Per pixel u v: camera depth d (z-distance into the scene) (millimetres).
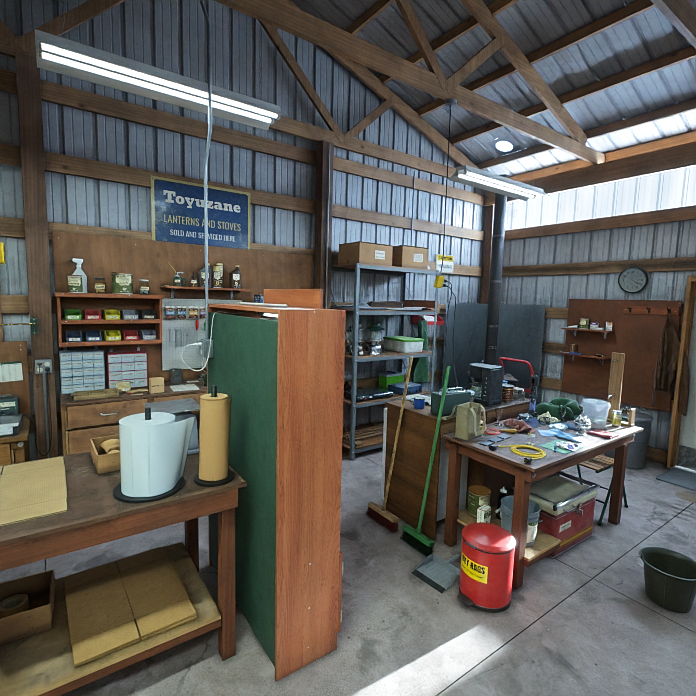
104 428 3198
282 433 1778
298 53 4370
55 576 2554
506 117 3913
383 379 5239
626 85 4064
